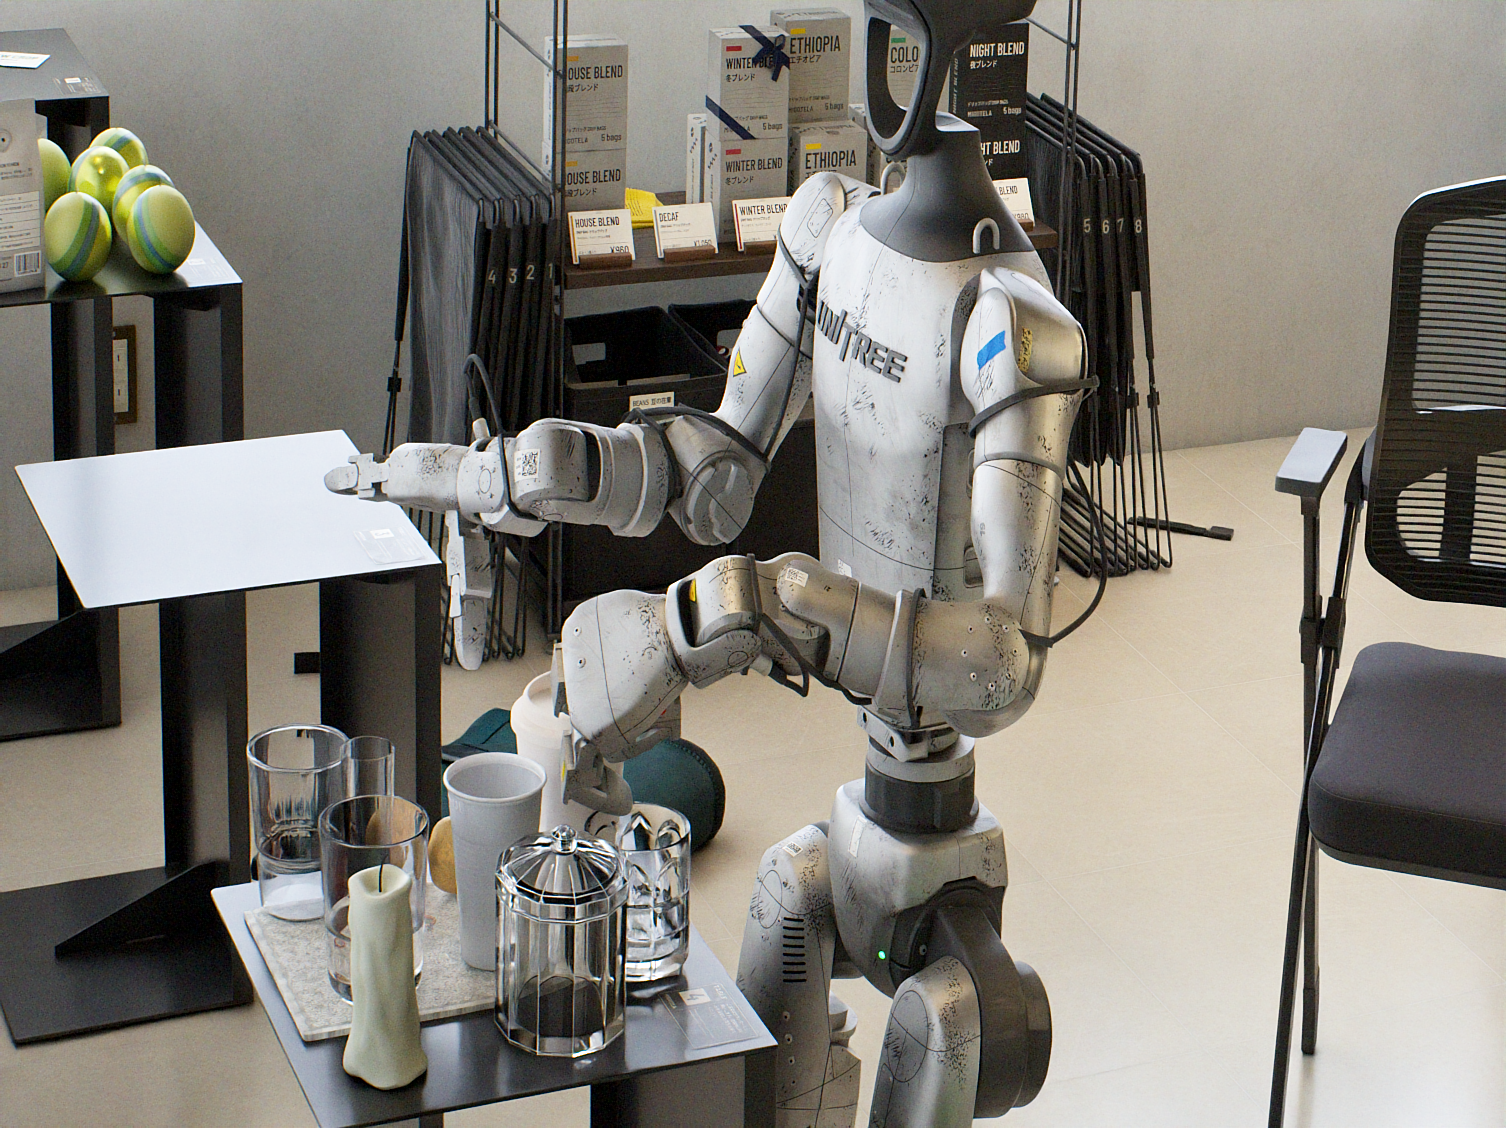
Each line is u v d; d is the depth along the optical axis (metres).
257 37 5.213
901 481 2.593
